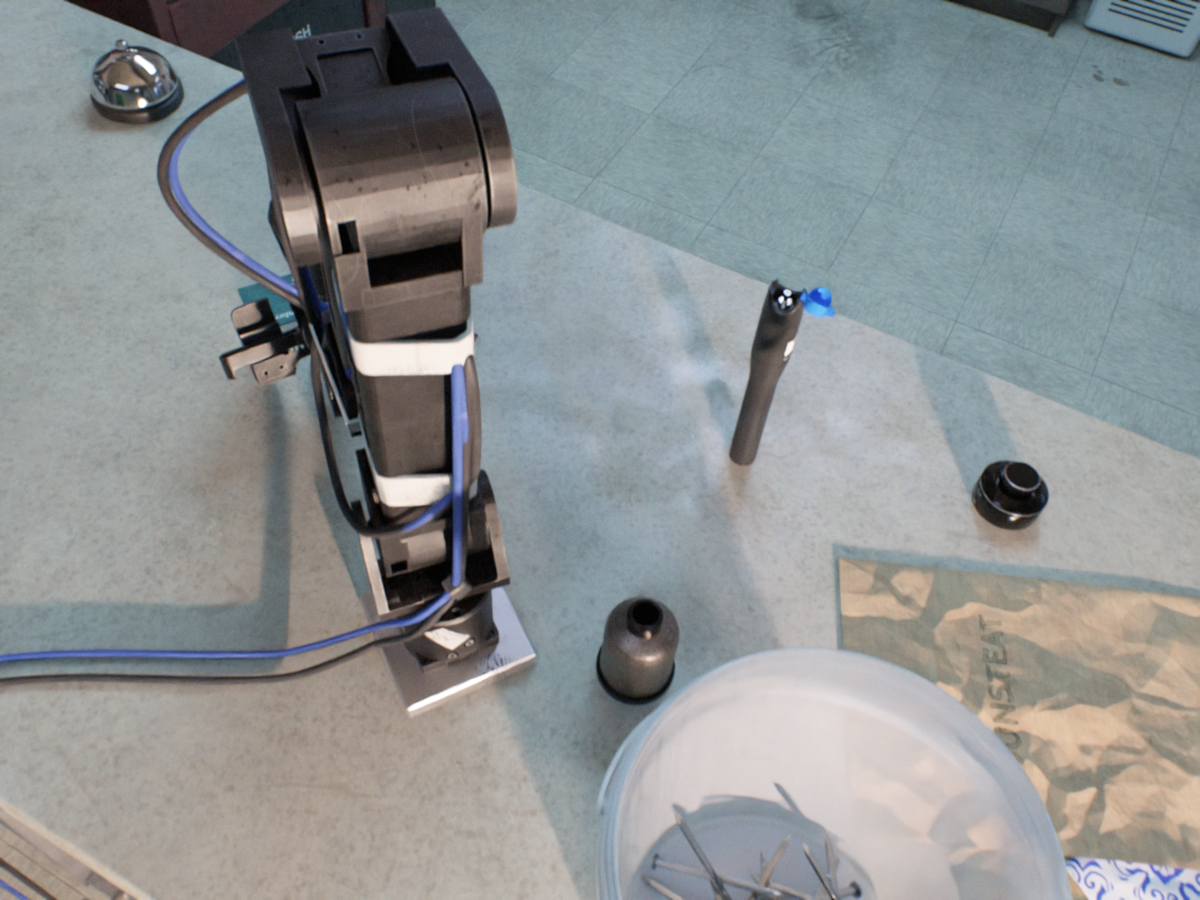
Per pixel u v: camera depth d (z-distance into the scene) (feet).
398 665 2.220
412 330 1.457
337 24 8.156
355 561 2.419
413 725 2.194
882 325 7.650
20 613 2.298
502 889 2.010
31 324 2.795
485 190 1.270
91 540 2.415
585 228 3.133
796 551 2.497
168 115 3.346
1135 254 8.258
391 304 1.399
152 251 2.980
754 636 2.358
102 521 2.447
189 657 2.245
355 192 1.219
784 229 8.217
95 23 3.623
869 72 9.547
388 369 1.499
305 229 1.229
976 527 2.565
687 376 2.806
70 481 2.508
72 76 3.440
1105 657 2.364
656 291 2.991
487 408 2.706
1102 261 8.189
